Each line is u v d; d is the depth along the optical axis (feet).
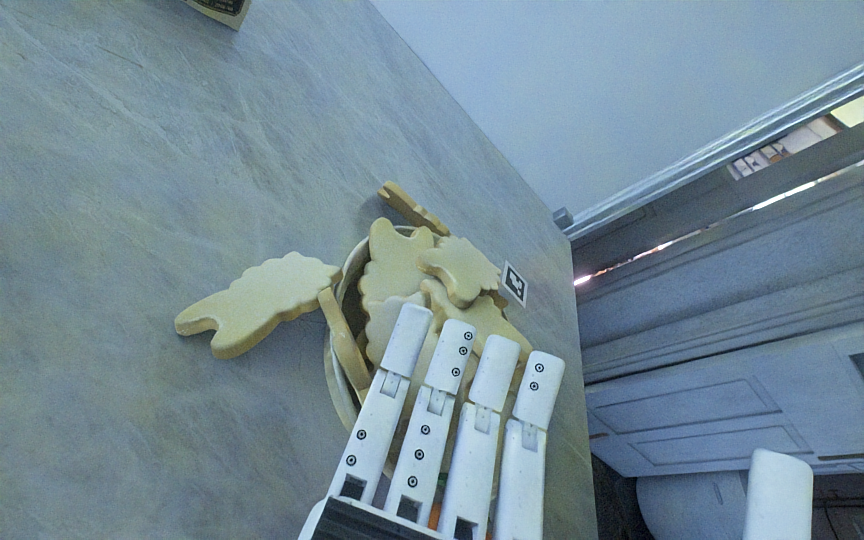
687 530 6.084
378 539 0.330
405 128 1.479
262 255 0.798
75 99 0.674
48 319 0.523
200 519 0.543
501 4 1.667
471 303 0.795
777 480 0.370
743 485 5.769
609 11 1.595
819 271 3.704
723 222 3.907
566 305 1.828
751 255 3.741
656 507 6.413
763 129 1.666
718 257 3.792
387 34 1.754
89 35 0.745
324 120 1.146
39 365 0.498
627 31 1.626
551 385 0.496
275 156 0.945
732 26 1.534
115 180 0.662
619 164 2.015
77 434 0.495
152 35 0.847
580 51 1.715
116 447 0.515
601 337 5.068
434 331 0.650
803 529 0.346
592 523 1.200
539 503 0.432
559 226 2.254
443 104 1.856
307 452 0.687
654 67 1.689
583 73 1.771
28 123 0.608
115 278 0.599
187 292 0.664
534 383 0.495
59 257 0.561
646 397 5.069
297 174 0.970
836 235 3.419
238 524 0.571
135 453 0.526
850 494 8.261
